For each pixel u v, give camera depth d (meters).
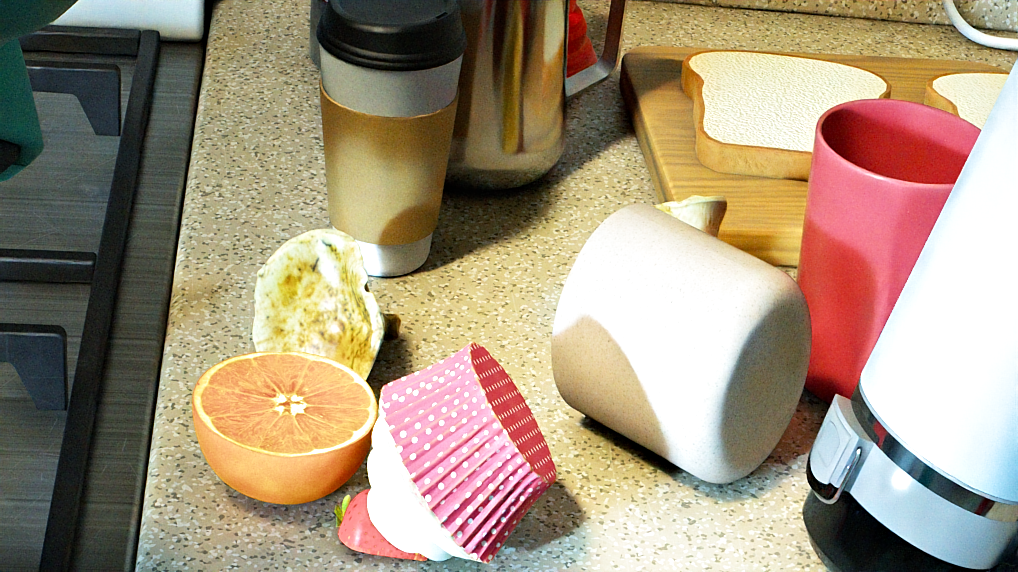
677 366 0.919
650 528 0.932
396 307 1.037
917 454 0.880
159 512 0.887
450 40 1.011
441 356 1.010
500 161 1.122
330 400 0.907
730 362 0.917
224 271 1.039
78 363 0.968
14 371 0.976
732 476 0.952
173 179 1.133
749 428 0.947
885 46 1.363
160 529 0.879
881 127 1.045
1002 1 1.401
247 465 0.873
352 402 0.909
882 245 0.989
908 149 1.052
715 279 0.926
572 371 0.949
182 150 1.158
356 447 0.889
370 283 1.051
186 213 1.078
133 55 1.237
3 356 0.921
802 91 1.210
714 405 0.920
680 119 1.193
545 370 1.015
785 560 0.929
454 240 1.095
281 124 1.164
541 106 1.125
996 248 0.855
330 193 1.042
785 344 0.948
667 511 0.943
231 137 1.144
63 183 1.113
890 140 1.049
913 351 0.878
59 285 1.037
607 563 0.908
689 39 1.326
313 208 1.099
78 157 1.136
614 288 0.934
